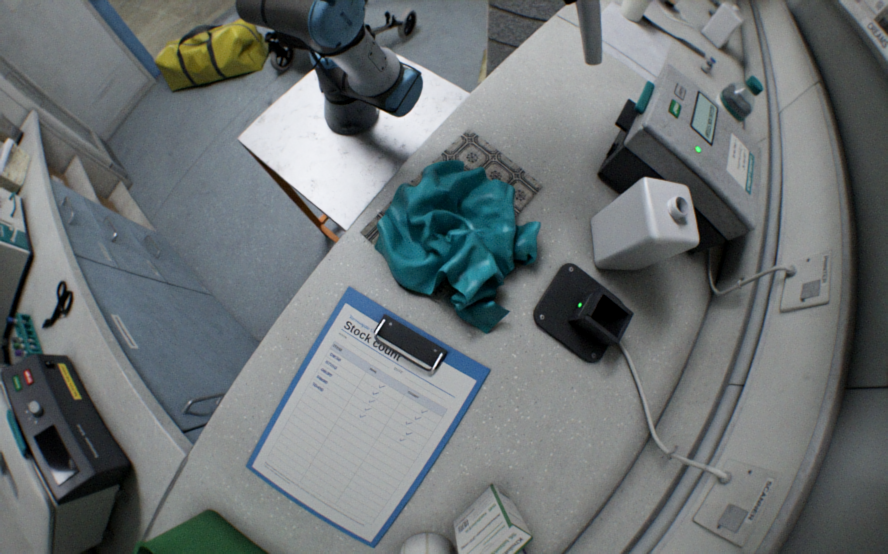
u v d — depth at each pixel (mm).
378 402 411
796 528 97
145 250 965
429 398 413
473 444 404
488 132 506
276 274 1363
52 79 844
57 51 760
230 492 374
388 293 447
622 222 377
